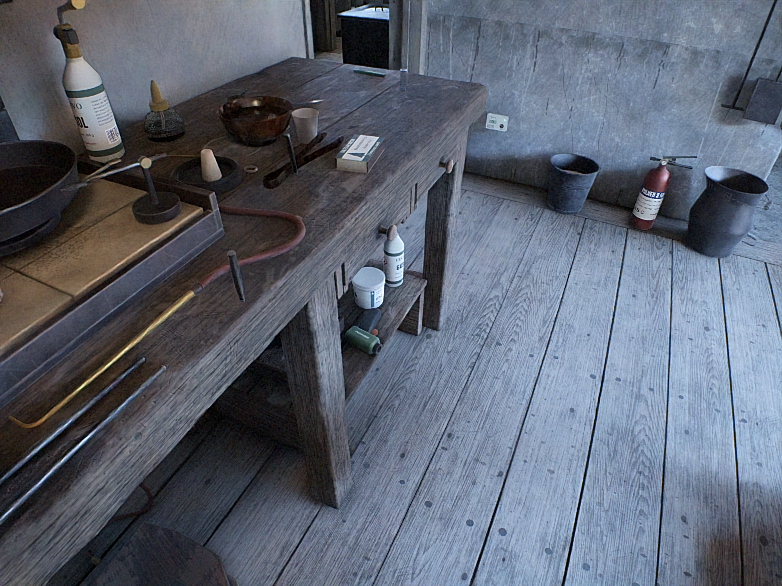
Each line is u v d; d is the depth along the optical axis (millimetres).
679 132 2191
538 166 2582
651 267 2101
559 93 2321
